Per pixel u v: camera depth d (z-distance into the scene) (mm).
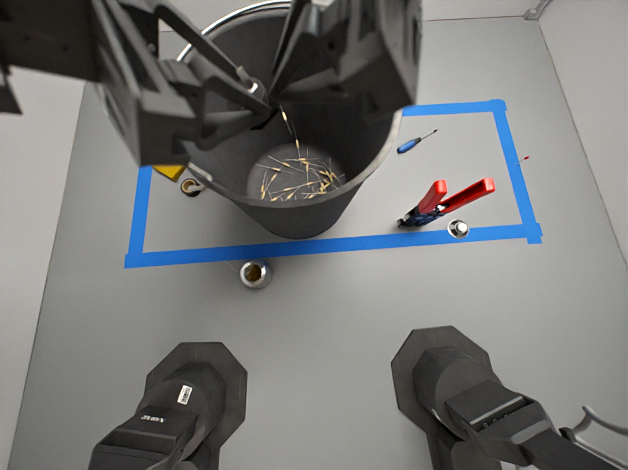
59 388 431
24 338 435
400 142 551
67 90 542
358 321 459
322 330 455
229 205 514
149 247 492
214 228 501
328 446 411
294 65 132
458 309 465
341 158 495
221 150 383
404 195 520
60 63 108
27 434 415
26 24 94
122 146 546
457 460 361
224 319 459
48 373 437
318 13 115
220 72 134
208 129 156
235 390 423
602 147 513
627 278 479
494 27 631
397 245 494
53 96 510
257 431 416
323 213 309
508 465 406
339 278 478
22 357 431
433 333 445
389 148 246
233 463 405
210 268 482
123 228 501
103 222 504
